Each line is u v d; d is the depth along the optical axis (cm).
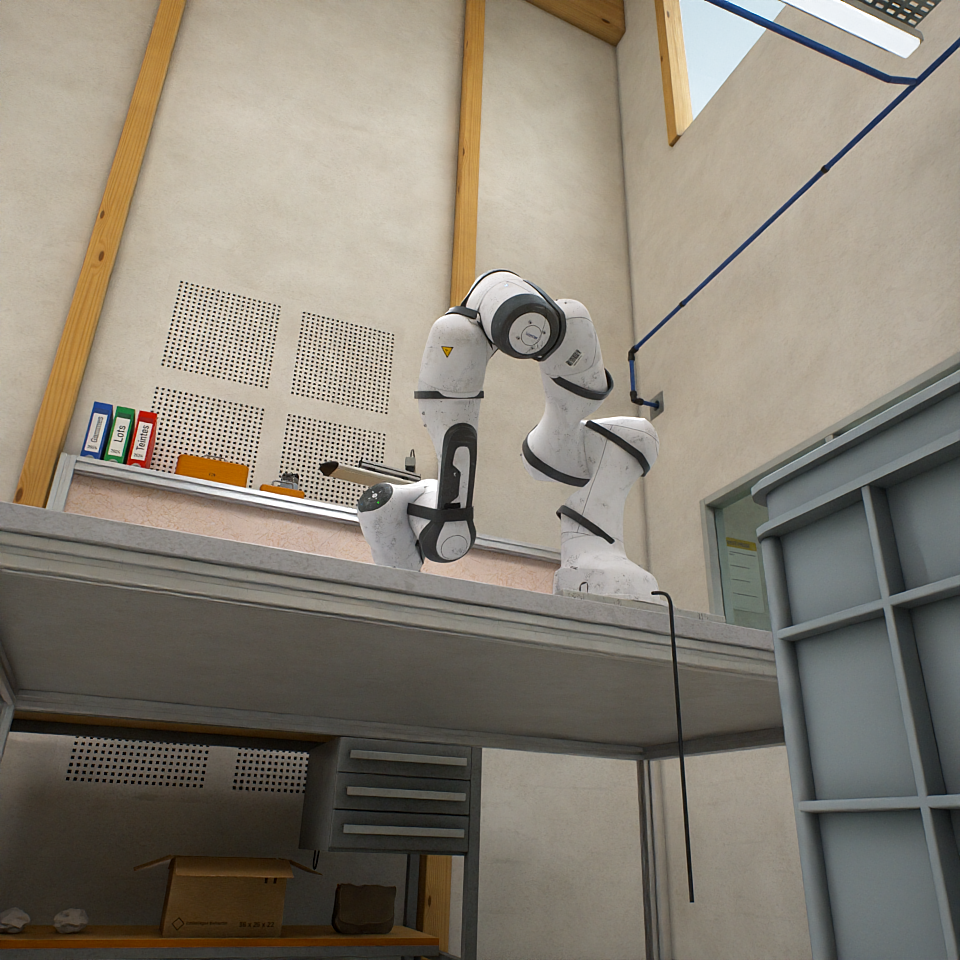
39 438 327.6
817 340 338.3
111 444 316.4
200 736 301.2
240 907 255.8
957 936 19.1
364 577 104.4
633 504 440.7
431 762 264.1
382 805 256.6
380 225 448.7
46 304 359.9
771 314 370.1
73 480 218.8
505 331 122.6
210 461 335.1
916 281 294.9
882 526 23.5
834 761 24.2
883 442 24.1
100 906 284.3
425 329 433.0
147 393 361.6
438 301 443.6
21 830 284.1
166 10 437.8
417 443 404.1
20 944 228.8
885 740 22.7
